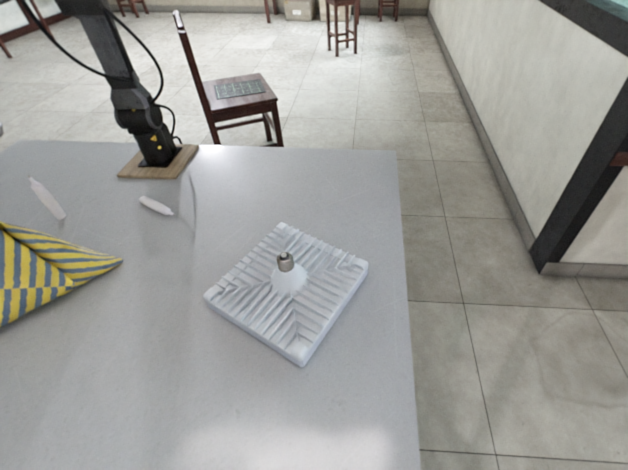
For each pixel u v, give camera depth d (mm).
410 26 5039
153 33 4779
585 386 1328
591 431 1216
